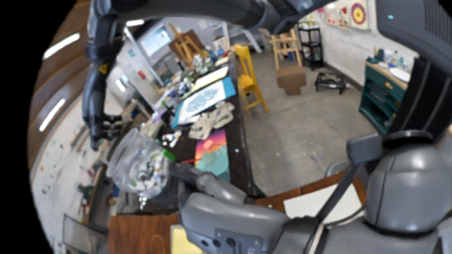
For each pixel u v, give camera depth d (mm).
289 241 70
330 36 1416
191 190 124
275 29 248
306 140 1264
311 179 1024
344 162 768
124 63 2256
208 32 3223
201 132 538
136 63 2767
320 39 1615
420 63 149
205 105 696
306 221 82
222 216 94
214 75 1015
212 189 114
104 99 102
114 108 2066
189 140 554
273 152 1303
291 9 206
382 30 145
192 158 476
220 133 502
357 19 763
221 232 89
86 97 74
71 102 1350
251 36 3291
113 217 383
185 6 81
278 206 259
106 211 1296
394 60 622
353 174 76
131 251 252
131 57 2499
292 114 1538
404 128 321
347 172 79
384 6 90
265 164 1250
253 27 206
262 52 3648
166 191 417
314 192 246
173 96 1137
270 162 1246
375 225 50
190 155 490
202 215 96
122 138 2244
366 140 71
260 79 2371
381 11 108
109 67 86
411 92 238
